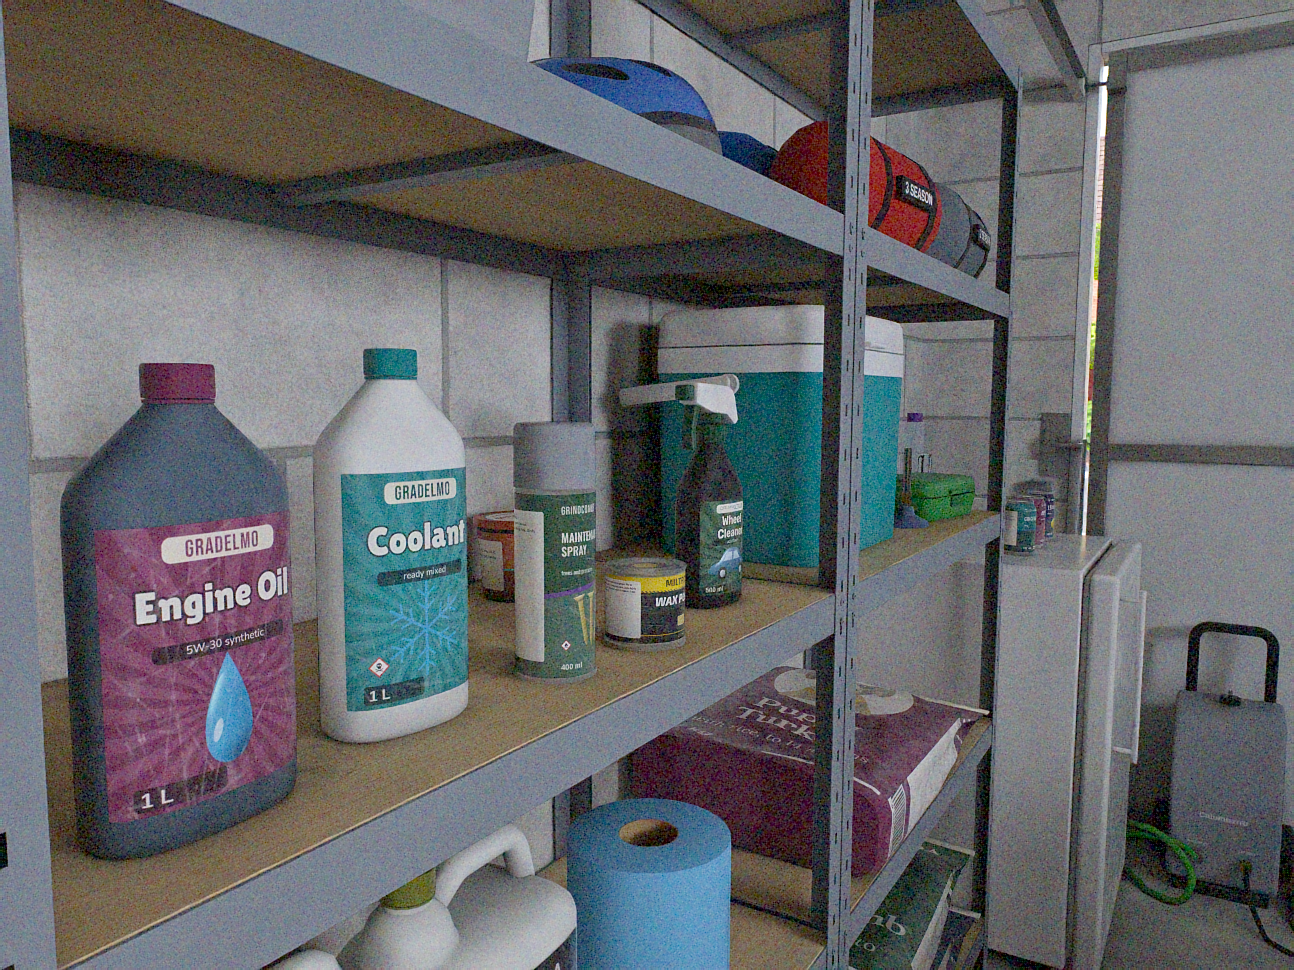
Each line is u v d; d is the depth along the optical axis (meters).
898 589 1.271
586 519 0.725
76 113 0.646
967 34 1.583
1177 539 2.499
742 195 0.812
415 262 1.033
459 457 0.632
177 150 0.742
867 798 1.232
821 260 1.070
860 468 1.106
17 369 0.333
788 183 1.193
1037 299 2.610
